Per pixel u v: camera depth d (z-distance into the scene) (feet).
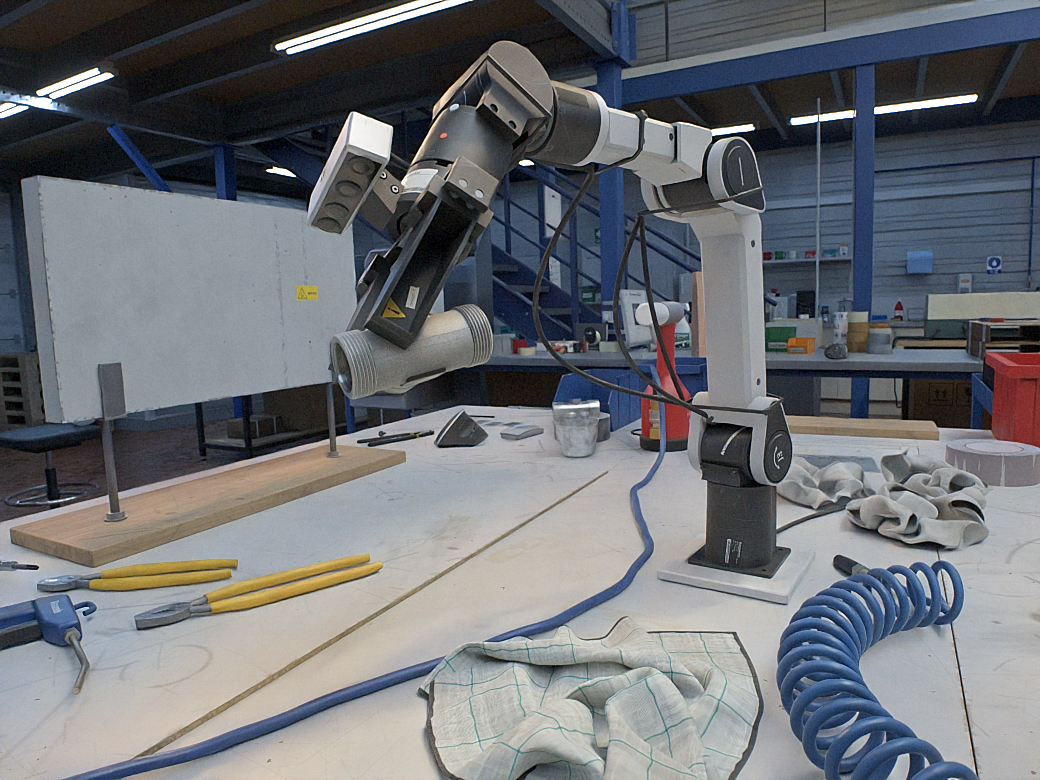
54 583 2.348
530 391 15.258
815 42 15.435
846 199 22.738
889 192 22.098
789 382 17.307
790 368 10.058
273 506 3.358
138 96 16.216
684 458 4.225
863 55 15.019
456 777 1.356
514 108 1.469
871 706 1.290
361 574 2.417
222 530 3.017
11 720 1.582
